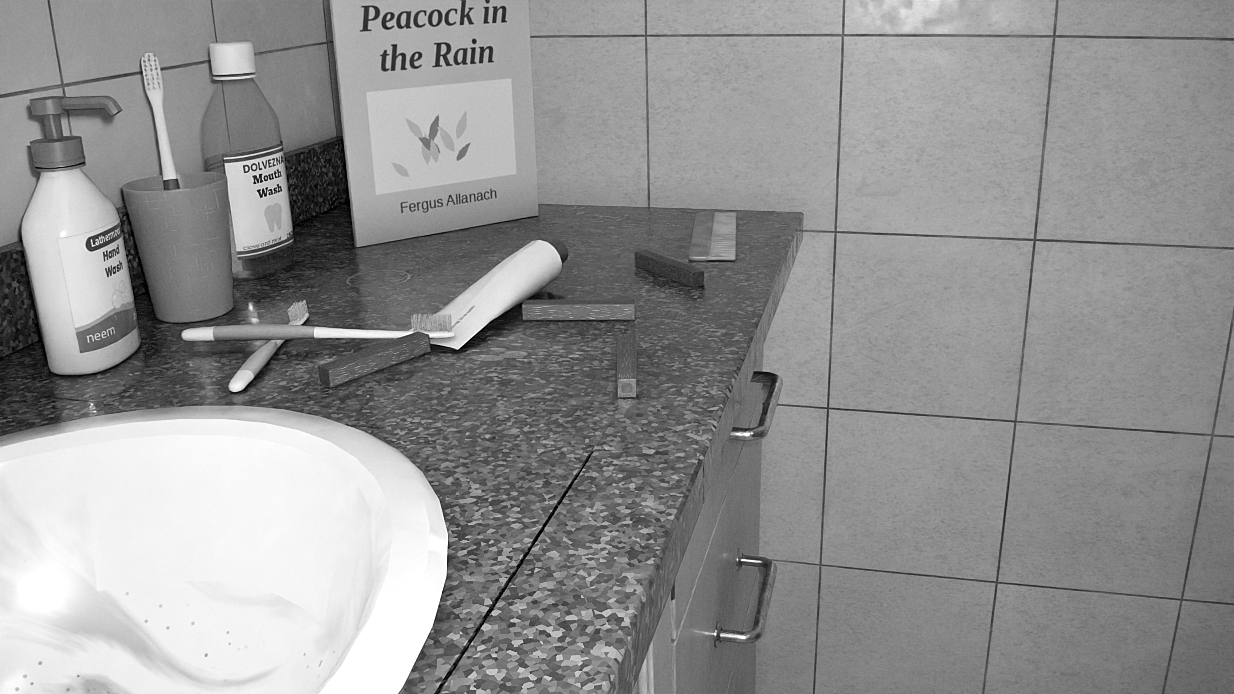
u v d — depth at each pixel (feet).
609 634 1.331
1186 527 3.711
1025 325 3.617
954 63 3.395
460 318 2.442
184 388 2.154
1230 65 3.197
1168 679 3.919
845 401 3.866
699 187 3.734
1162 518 3.721
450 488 1.717
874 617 4.131
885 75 3.459
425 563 1.425
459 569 1.484
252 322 2.554
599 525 1.592
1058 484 3.774
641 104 3.686
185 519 1.898
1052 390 3.668
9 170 2.401
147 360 2.317
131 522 1.885
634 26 3.602
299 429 1.851
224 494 1.894
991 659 4.069
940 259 3.614
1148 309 3.499
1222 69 3.206
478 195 3.411
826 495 4.007
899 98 3.472
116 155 2.746
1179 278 3.442
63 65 2.540
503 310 2.491
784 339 3.844
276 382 2.175
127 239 2.725
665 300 2.641
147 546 1.889
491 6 3.264
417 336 2.303
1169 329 3.503
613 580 1.448
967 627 4.048
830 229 3.671
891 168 3.553
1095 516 3.779
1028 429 3.734
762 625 3.004
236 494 1.889
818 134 3.574
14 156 2.412
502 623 1.358
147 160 2.866
